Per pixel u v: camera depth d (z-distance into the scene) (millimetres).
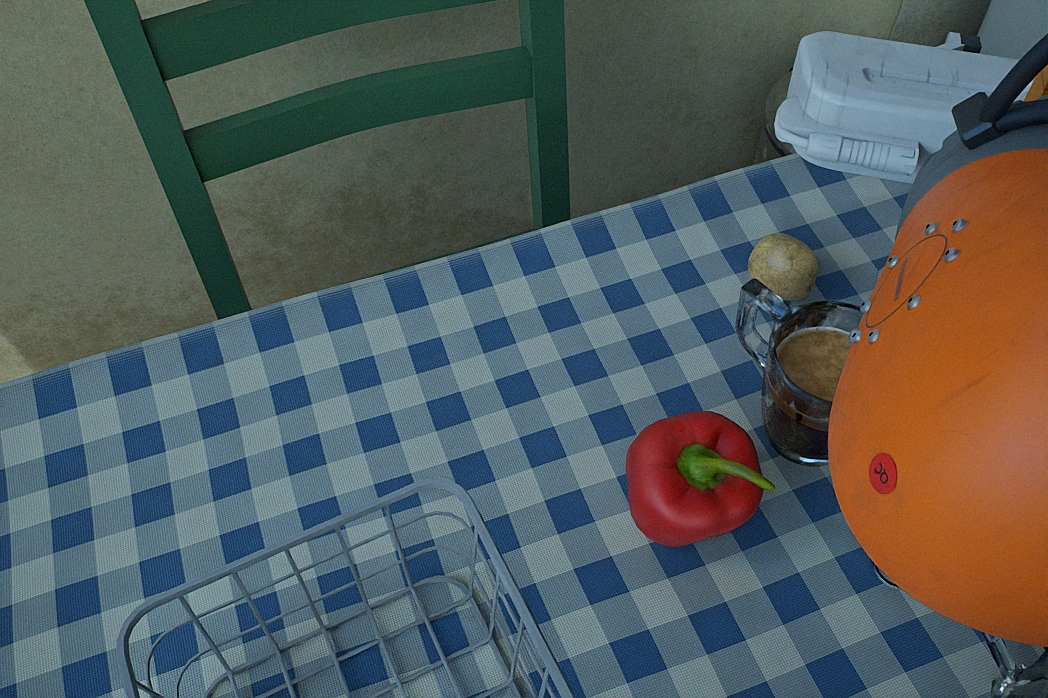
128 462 665
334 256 1560
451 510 639
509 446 666
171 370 702
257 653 587
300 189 1433
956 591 258
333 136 987
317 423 680
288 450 668
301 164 1399
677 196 786
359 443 670
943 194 330
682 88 1549
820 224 777
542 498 642
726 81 1572
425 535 629
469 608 600
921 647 581
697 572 610
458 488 535
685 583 606
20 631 599
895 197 792
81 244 1372
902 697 564
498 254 756
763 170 801
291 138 966
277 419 682
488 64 974
